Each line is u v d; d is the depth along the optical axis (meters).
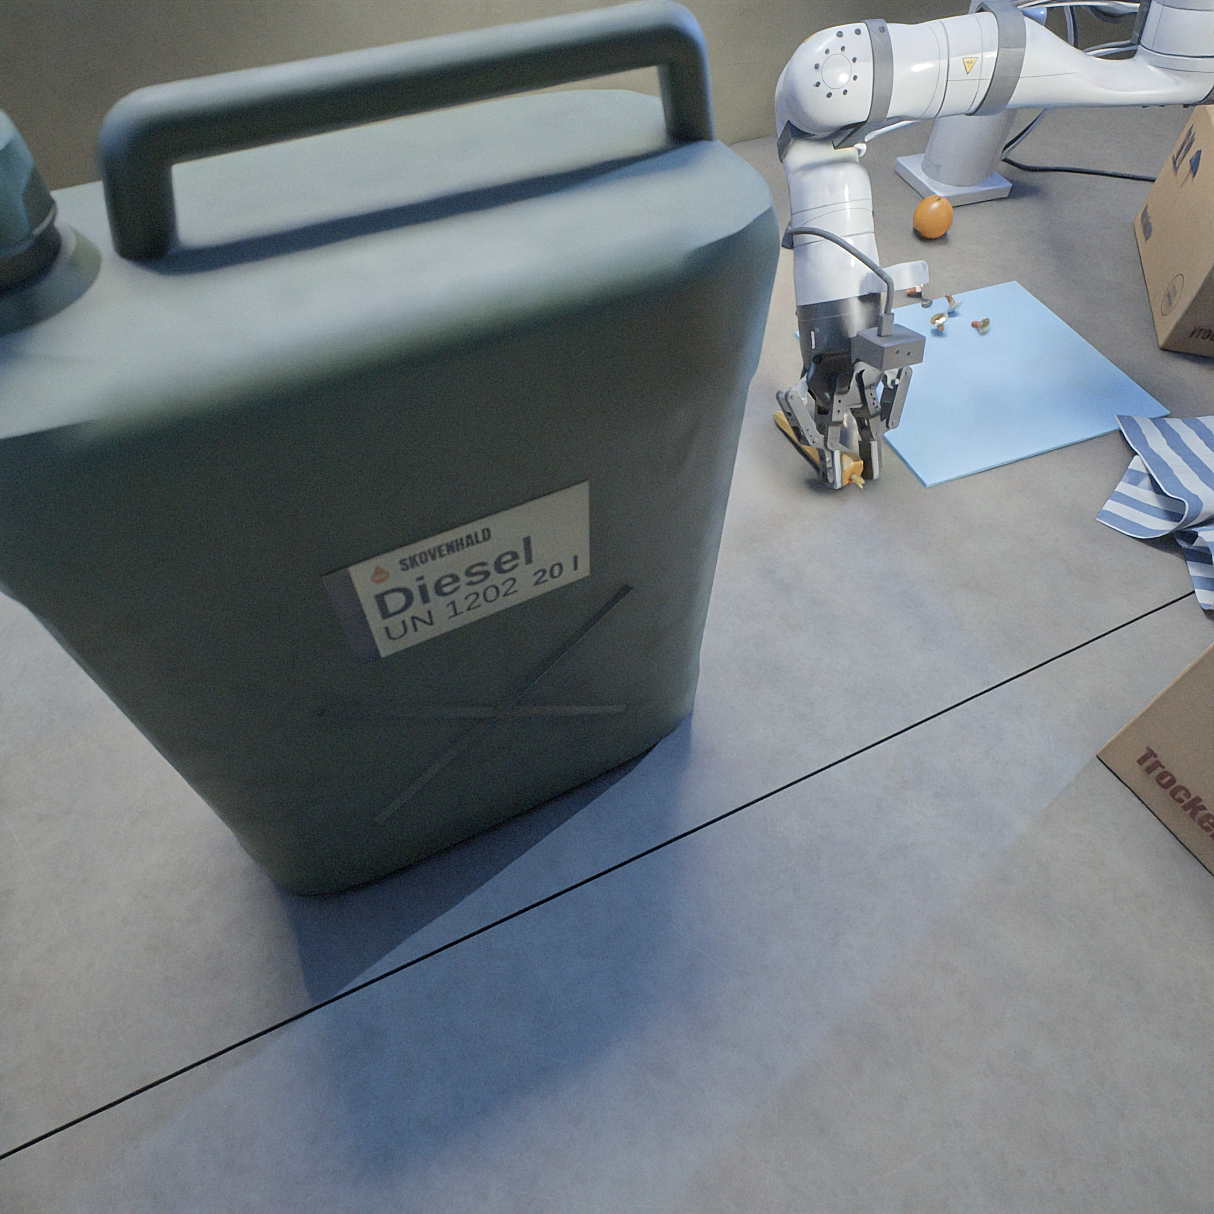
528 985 0.550
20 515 0.263
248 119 0.270
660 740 0.658
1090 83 0.681
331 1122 0.501
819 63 0.647
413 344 0.284
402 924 0.571
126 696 0.357
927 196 1.160
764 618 0.731
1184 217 0.984
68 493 0.262
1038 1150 0.502
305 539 0.319
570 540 0.401
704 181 0.334
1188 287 0.935
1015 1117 0.511
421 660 0.415
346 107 0.281
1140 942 0.575
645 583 0.465
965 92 0.676
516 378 0.310
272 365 0.268
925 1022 0.542
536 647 0.457
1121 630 0.733
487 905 0.580
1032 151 1.260
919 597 0.749
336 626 0.366
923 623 0.732
